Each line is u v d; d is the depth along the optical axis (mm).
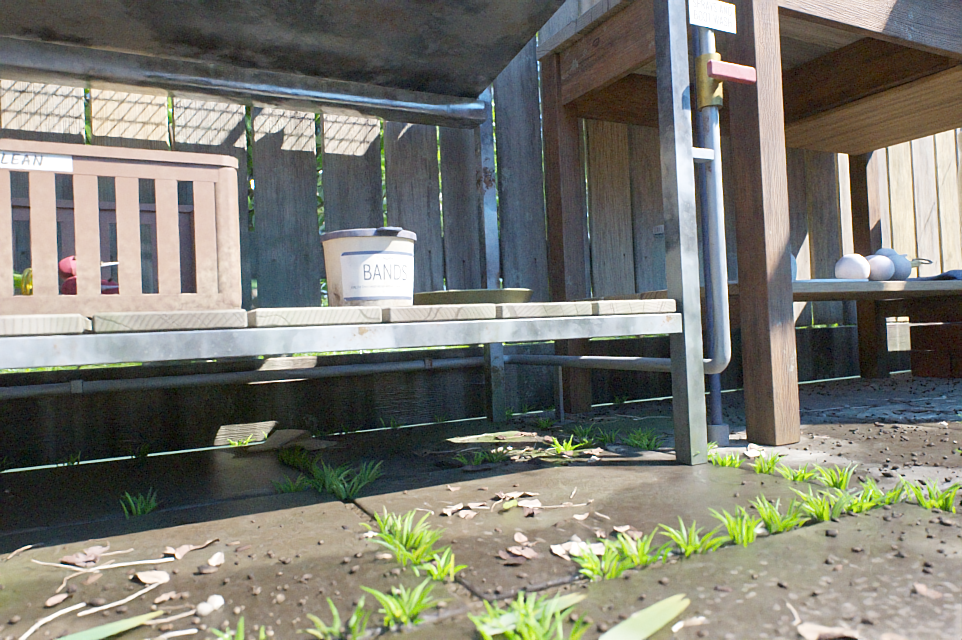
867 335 1907
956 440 949
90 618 461
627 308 828
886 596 437
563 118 1430
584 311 800
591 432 1158
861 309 1920
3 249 630
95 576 540
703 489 735
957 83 1343
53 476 982
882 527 576
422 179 1383
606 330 808
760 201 968
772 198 973
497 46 1170
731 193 1785
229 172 723
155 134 1160
